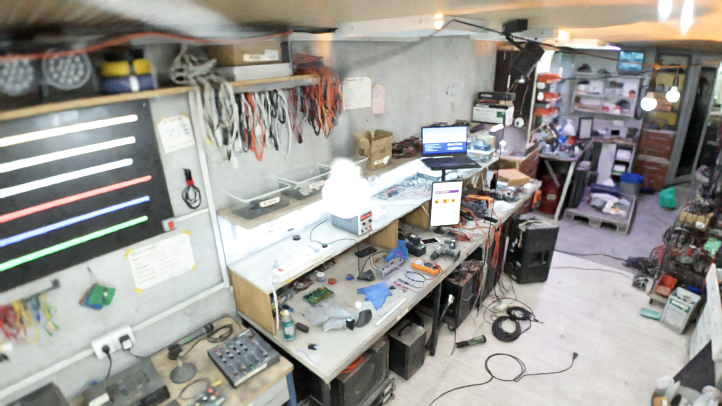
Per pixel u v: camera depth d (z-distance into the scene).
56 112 1.244
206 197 1.811
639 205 5.155
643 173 5.707
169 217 1.678
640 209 5.020
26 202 1.234
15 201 1.206
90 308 1.504
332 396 2.043
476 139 3.680
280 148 1.988
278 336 1.889
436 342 2.863
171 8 1.031
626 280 3.455
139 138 1.494
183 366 1.681
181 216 1.732
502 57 4.052
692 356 2.373
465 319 3.097
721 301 2.074
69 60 1.061
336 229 2.372
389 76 2.690
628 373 2.408
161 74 1.509
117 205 1.483
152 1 0.888
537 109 4.099
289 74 1.668
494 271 3.363
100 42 1.284
